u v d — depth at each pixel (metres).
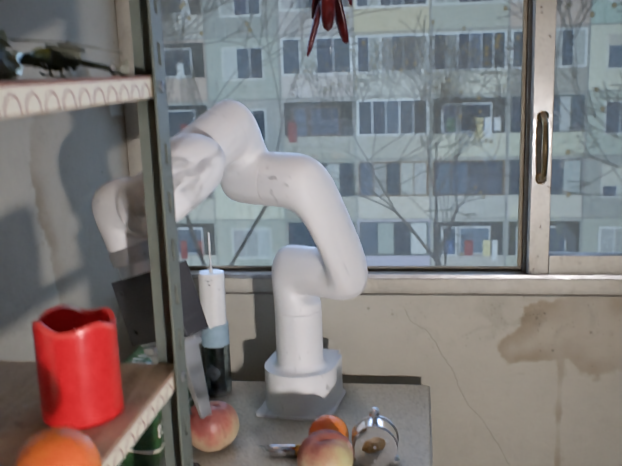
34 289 1.162
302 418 1.295
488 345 1.463
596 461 1.486
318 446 1.061
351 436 1.237
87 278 1.347
